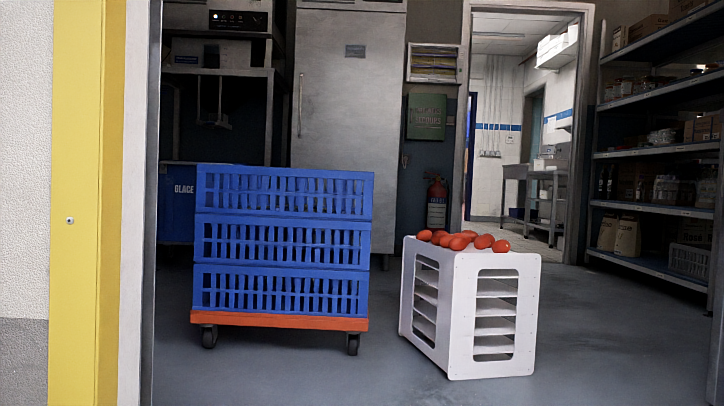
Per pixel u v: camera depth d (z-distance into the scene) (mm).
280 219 1742
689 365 1899
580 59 4145
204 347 1811
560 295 3015
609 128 4148
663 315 2648
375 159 3393
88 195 751
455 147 4150
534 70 7793
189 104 4154
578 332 2262
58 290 759
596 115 4098
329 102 3374
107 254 778
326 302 1759
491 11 4189
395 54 3355
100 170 749
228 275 2146
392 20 3344
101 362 775
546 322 2403
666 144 3365
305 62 3361
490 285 1840
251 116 4157
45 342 770
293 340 1967
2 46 746
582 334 2234
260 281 1757
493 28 6893
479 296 1659
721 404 1470
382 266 3546
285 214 1741
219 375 1597
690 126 2958
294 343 1932
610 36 4108
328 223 1742
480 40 7503
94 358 765
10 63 747
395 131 3383
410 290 1984
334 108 3376
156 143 960
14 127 752
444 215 4055
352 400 1464
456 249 1767
